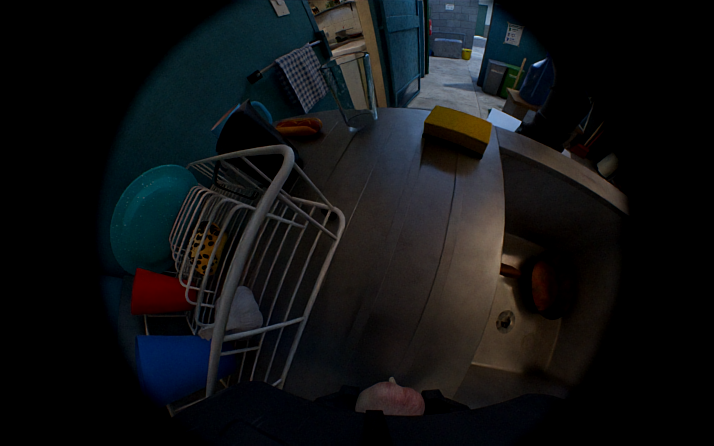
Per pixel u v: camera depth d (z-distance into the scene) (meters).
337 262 0.163
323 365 0.129
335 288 0.154
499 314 0.279
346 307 0.145
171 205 0.168
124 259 0.090
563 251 0.237
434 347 0.112
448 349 0.108
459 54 1.908
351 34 1.333
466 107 1.336
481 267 0.123
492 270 0.119
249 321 0.111
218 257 0.182
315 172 0.218
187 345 0.083
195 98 0.178
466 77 1.622
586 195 0.099
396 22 0.587
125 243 0.090
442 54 2.105
